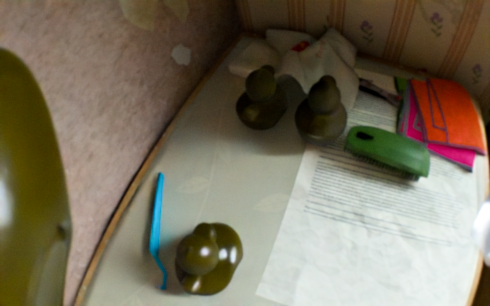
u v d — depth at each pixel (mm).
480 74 280
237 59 396
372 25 357
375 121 313
